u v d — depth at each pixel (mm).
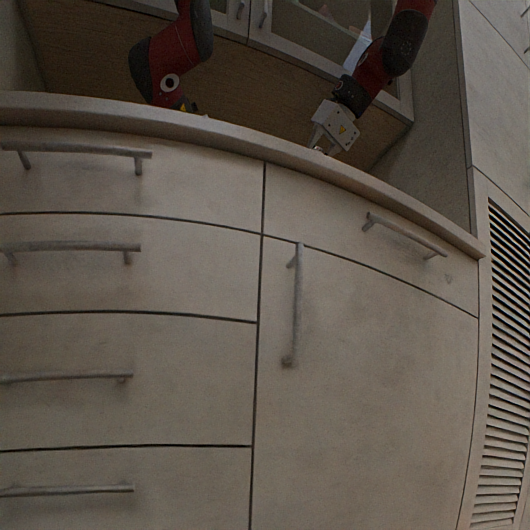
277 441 459
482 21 298
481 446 621
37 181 246
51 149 214
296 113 534
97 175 268
